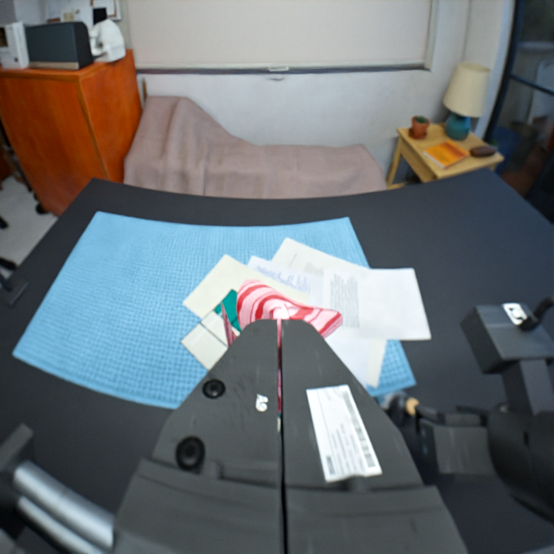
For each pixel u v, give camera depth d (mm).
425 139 931
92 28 943
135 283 332
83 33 811
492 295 185
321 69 1131
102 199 561
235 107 1221
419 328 192
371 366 160
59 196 956
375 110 1159
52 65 793
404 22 1004
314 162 967
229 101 1215
